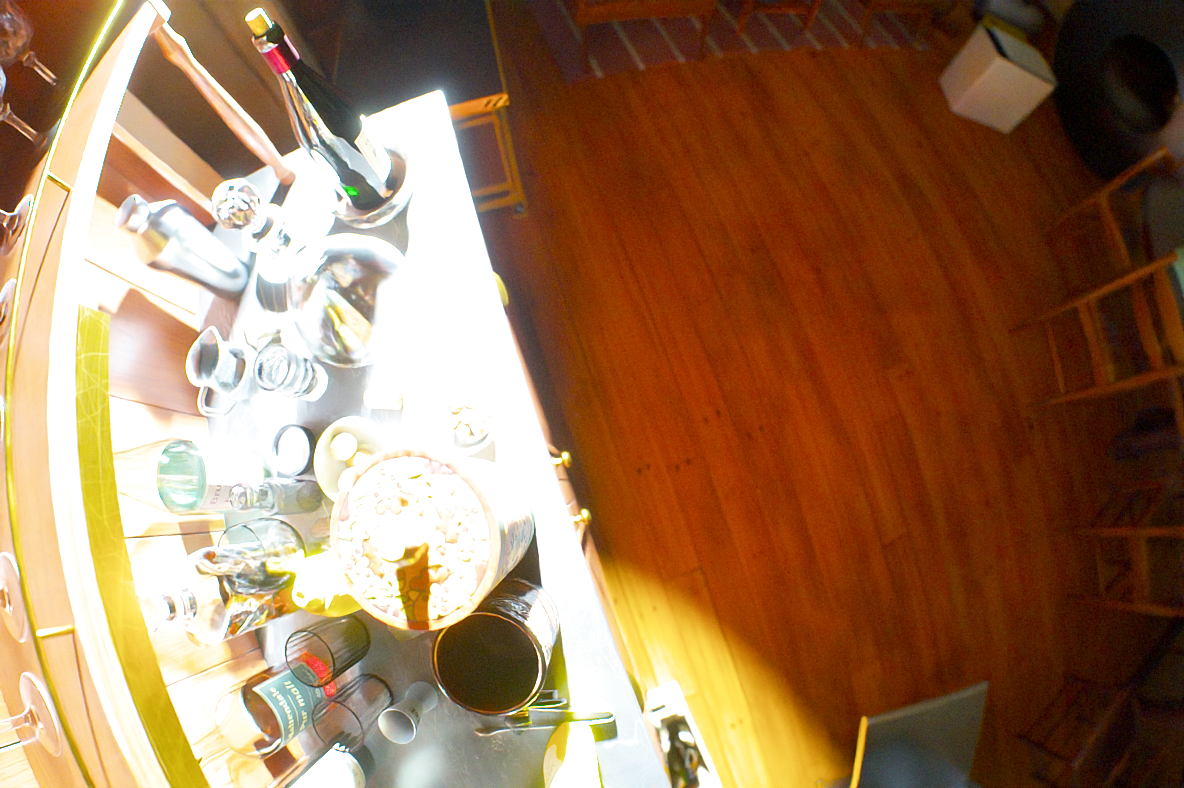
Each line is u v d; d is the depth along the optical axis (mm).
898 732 1041
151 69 845
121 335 391
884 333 1533
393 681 482
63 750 116
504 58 1737
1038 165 1737
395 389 545
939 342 1533
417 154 605
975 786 946
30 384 158
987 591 1366
